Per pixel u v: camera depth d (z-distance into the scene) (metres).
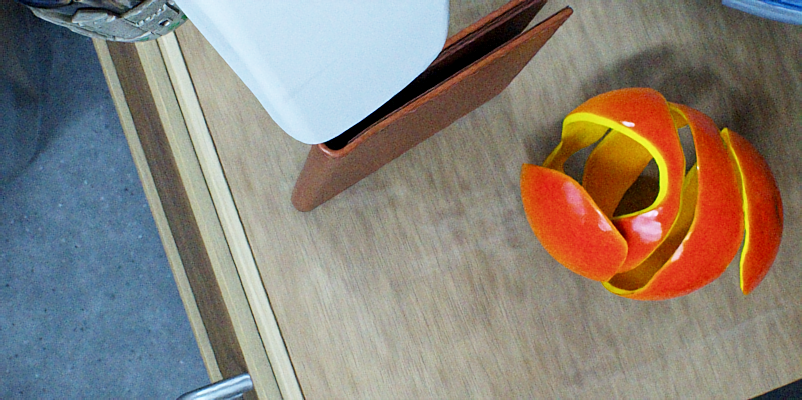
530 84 0.744
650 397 0.730
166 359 1.695
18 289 1.687
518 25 0.647
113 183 1.715
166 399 1.689
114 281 1.700
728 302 0.741
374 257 0.724
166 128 0.787
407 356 0.719
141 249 1.709
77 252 1.700
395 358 0.719
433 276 0.726
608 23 0.753
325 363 0.715
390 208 0.728
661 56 0.754
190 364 1.697
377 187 0.729
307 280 0.719
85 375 1.683
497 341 0.725
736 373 0.736
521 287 0.730
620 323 0.733
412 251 0.727
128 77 1.083
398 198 0.729
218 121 0.725
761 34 0.762
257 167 0.724
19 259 1.692
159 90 0.764
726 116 0.754
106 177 1.715
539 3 0.623
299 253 0.720
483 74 0.624
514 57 0.633
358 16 0.320
